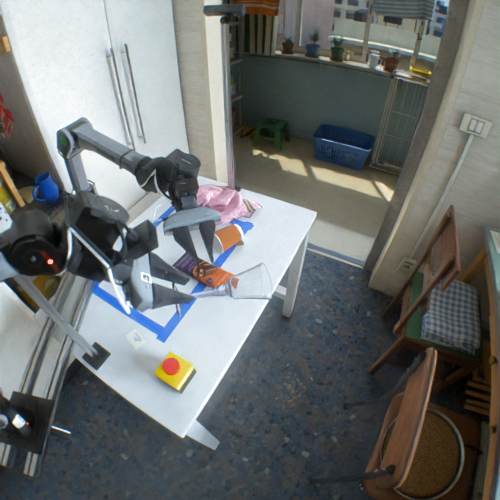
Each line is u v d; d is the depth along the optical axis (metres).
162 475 1.007
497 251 0.944
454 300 1.085
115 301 0.793
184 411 0.585
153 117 1.270
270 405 1.256
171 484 0.981
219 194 1.055
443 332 0.976
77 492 0.898
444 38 0.820
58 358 0.627
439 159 1.040
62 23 0.680
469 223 1.142
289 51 2.516
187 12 1.069
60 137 0.620
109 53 0.902
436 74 0.930
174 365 0.589
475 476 0.892
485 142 0.891
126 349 0.689
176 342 0.710
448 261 0.787
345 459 1.054
